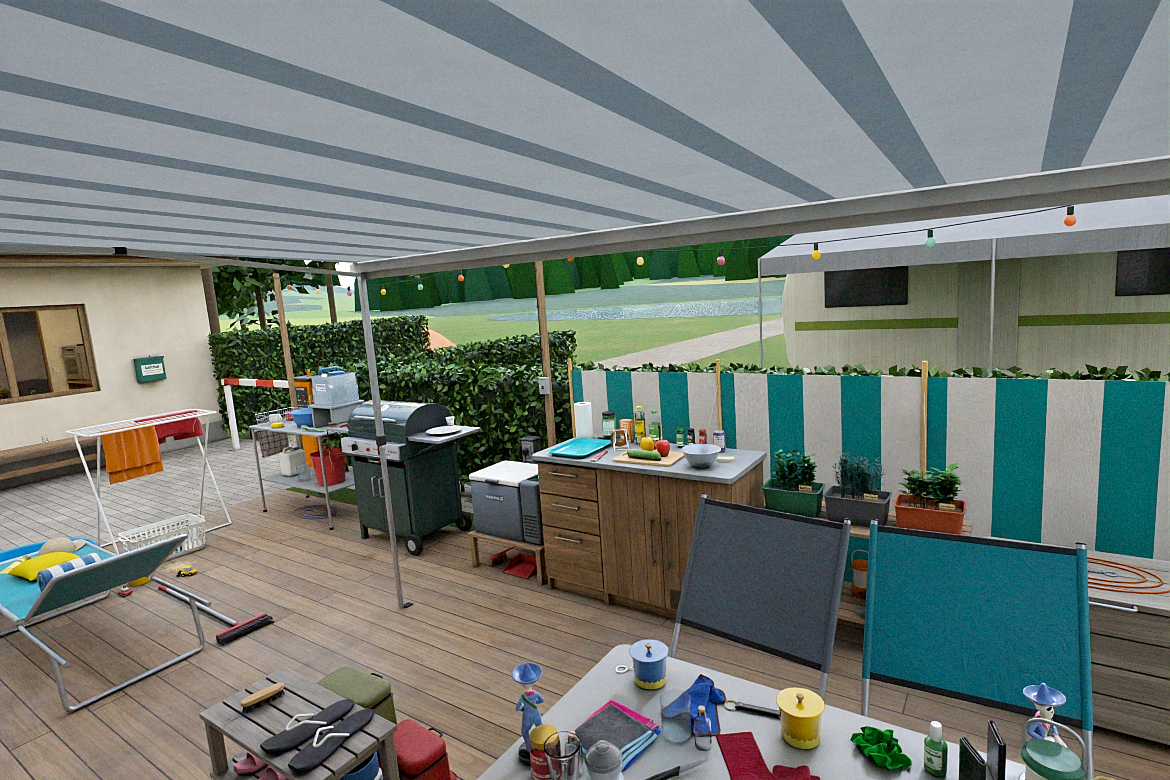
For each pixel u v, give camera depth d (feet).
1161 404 8.686
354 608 12.301
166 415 17.218
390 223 6.850
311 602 12.675
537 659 10.167
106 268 25.845
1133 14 2.496
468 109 3.261
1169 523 8.841
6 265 22.784
